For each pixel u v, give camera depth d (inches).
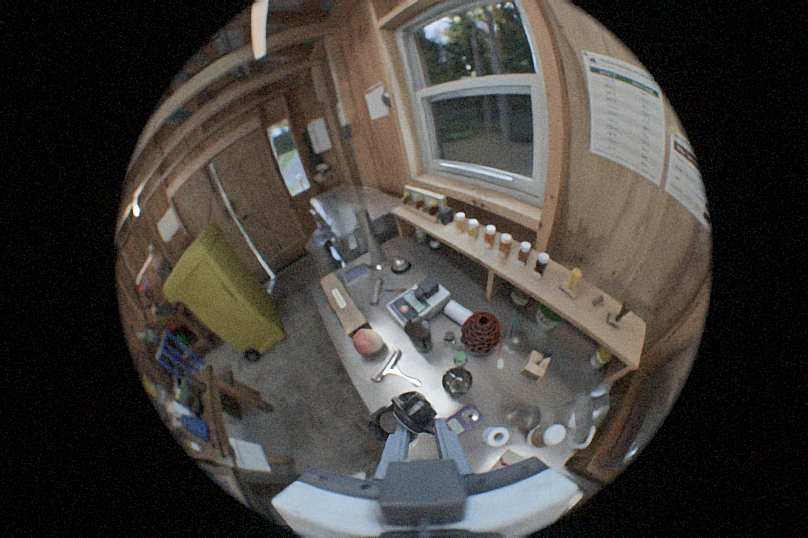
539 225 17.64
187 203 43.59
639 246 9.25
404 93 23.61
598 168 10.71
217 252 40.60
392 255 33.28
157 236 29.49
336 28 19.51
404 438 4.54
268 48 13.75
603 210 12.26
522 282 16.58
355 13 14.09
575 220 15.98
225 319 42.27
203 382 17.54
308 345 59.99
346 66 30.38
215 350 56.87
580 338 15.15
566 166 13.34
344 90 34.62
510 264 18.63
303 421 37.15
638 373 7.24
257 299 58.68
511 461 8.02
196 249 29.51
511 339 17.41
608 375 9.53
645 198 6.98
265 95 48.61
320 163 80.95
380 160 45.56
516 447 9.19
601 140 8.77
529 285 16.12
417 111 25.36
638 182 7.13
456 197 26.53
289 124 64.41
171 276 22.19
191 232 50.71
